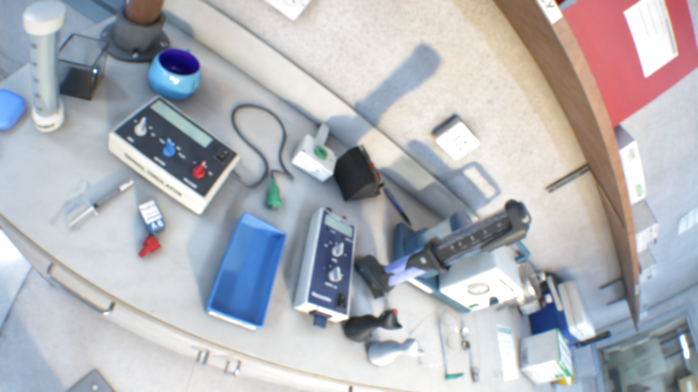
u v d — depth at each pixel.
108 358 0.686
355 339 0.461
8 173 0.187
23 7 0.371
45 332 0.538
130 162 0.331
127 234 0.305
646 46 0.296
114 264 0.275
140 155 0.323
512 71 0.575
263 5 0.518
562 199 0.858
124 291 0.271
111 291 0.258
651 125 0.574
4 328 0.406
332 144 0.734
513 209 0.372
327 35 0.569
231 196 0.455
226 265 0.390
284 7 0.490
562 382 0.992
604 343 1.890
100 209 0.288
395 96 0.670
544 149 0.722
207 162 0.397
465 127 0.669
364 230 0.654
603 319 1.816
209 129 0.484
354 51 0.593
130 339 0.786
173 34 0.514
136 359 0.764
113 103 0.355
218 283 0.367
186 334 0.308
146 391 0.725
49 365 0.493
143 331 0.608
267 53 0.588
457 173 0.833
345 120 0.714
